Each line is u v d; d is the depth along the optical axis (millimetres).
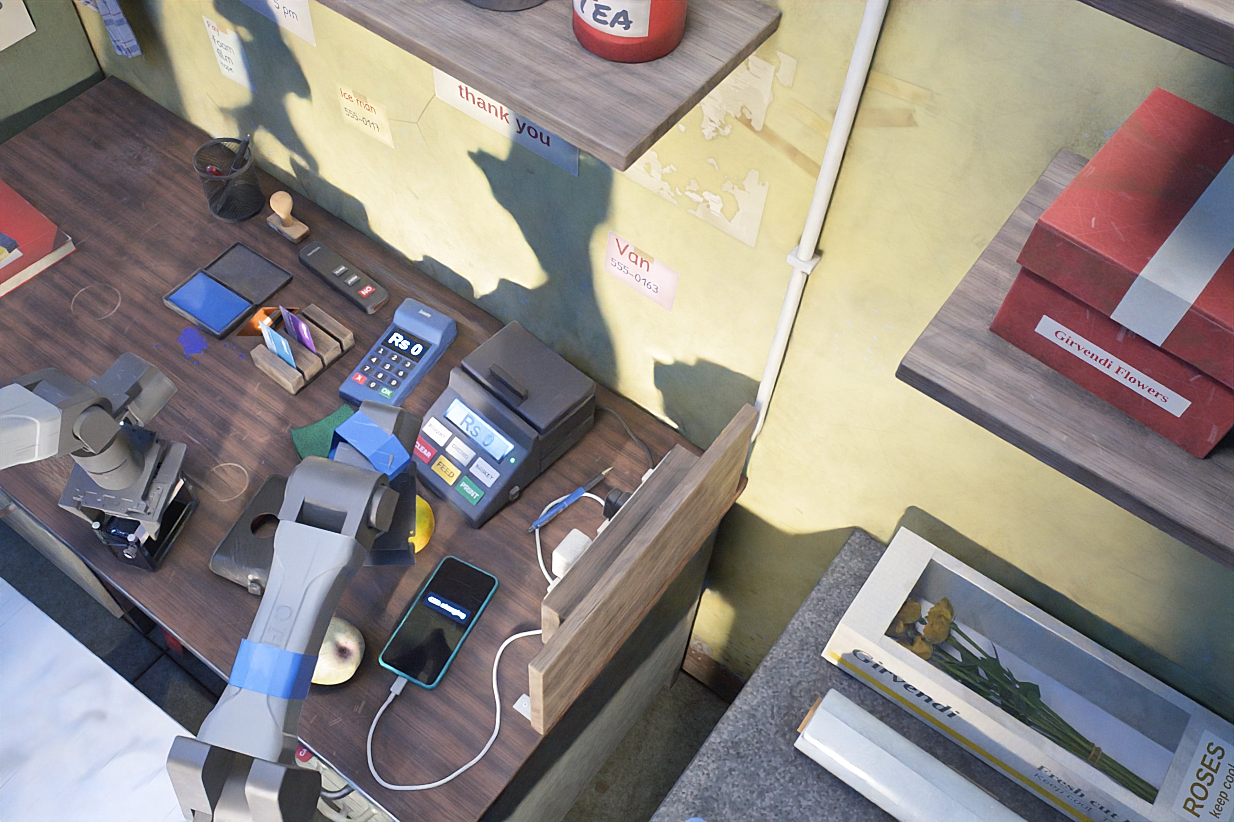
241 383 1516
